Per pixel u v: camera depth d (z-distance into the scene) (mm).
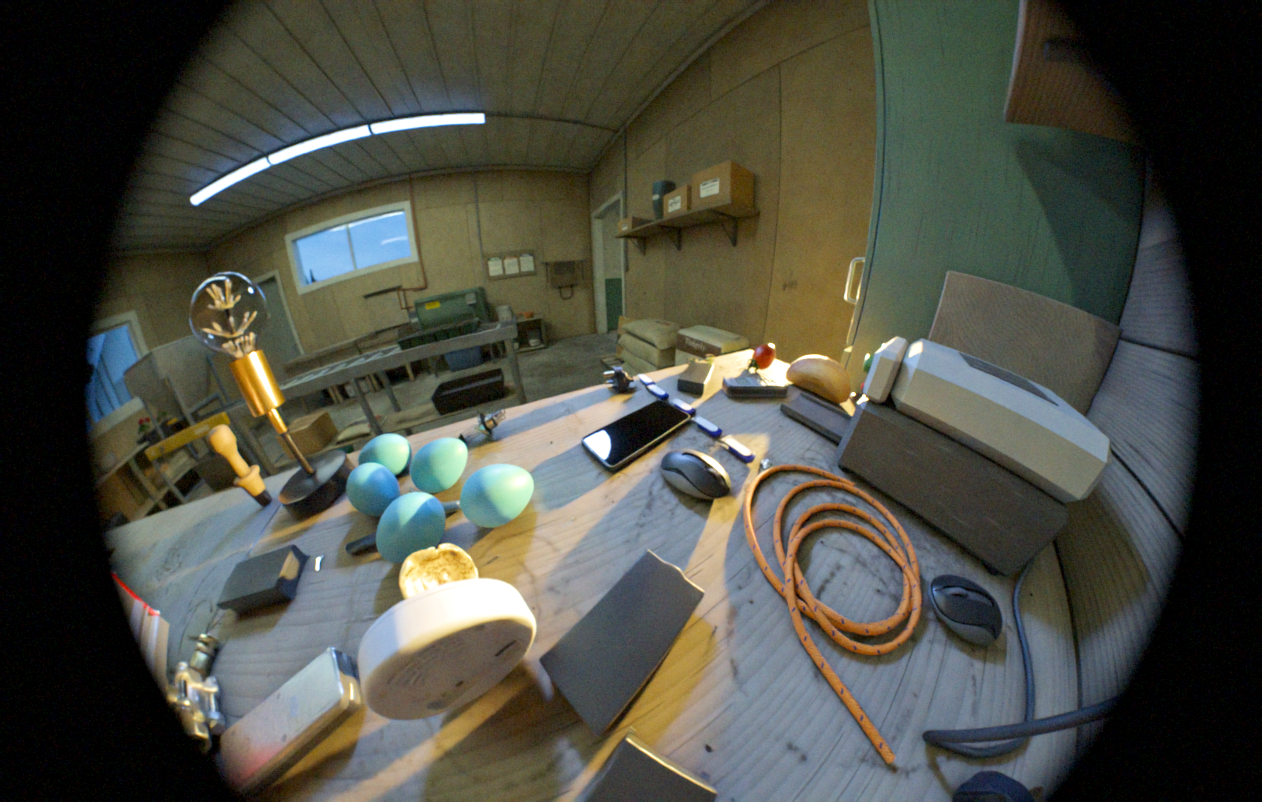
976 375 111
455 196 2434
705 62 982
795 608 125
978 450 112
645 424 346
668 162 1699
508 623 87
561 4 551
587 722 69
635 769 51
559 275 3724
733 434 338
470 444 309
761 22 569
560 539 196
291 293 1458
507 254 3209
